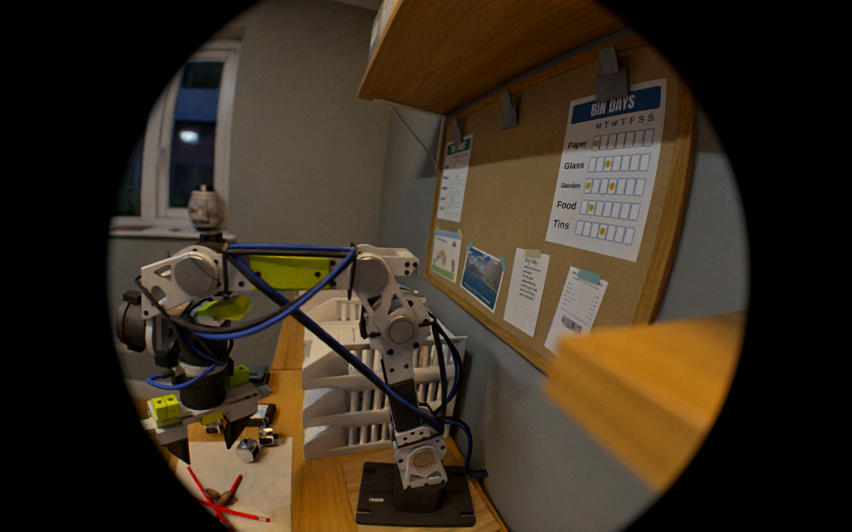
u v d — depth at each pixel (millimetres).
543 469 421
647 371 77
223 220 1514
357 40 1352
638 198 296
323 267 307
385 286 331
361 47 1369
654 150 276
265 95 1278
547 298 424
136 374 1348
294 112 1349
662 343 100
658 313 283
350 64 1376
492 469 546
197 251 270
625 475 295
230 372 353
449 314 757
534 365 459
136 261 1237
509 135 520
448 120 761
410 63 520
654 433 64
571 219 386
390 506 455
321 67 1332
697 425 54
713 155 225
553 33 356
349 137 1478
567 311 388
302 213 1495
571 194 386
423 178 980
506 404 521
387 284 331
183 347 268
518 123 495
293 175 1430
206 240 299
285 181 1423
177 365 306
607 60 303
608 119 328
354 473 521
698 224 246
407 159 1167
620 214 317
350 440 572
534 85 453
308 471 522
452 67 516
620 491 296
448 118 761
